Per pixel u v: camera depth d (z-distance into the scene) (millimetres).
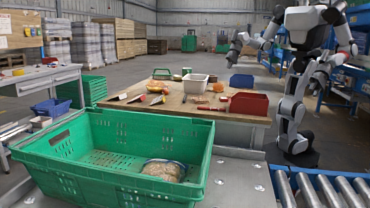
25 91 1749
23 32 2184
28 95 3893
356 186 746
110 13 11108
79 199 606
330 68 1103
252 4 16057
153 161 777
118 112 890
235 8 16433
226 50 15621
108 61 8168
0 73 1725
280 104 1624
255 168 856
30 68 2123
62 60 5959
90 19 9577
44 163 542
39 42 2427
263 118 900
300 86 1490
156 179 470
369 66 1819
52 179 592
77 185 566
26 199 623
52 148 722
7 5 5496
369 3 1960
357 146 2244
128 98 1134
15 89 1660
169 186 467
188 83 1245
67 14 8070
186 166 818
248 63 10049
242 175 810
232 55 1496
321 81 1089
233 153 926
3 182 1500
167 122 849
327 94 4409
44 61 2394
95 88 2769
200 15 17197
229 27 16794
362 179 752
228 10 16447
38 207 601
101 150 931
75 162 515
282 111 1620
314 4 10631
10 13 1982
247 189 732
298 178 799
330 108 3612
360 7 2153
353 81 2250
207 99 1093
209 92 1307
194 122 838
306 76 1461
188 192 461
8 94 1698
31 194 651
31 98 3708
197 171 806
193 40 15154
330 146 2260
